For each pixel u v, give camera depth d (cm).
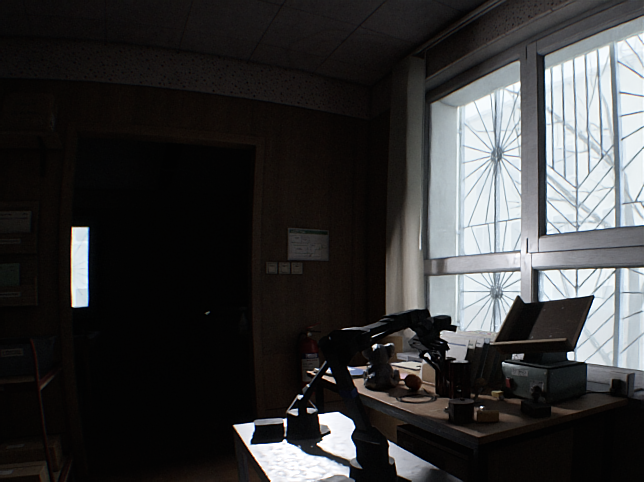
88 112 220.7
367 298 367.8
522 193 247.0
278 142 306.8
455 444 156.1
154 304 640.3
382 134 337.5
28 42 184.2
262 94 293.0
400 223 296.3
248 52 270.5
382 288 345.6
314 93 317.8
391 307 307.3
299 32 253.9
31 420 215.1
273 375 321.2
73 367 233.1
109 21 197.7
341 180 341.9
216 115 275.7
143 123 245.2
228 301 590.3
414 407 167.7
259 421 168.2
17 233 196.7
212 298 700.5
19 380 173.4
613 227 205.9
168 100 253.1
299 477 130.0
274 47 268.8
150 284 633.6
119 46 224.0
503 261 261.8
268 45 265.0
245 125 289.8
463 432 138.6
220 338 549.8
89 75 215.5
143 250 621.4
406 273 294.7
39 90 197.1
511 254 256.6
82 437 240.7
